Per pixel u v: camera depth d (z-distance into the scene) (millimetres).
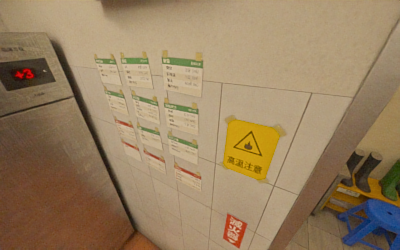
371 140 1580
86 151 977
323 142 348
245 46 342
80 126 908
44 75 718
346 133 312
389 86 252
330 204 1847
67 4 597
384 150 1562
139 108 657
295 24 283
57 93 778
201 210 782
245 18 319
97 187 1113
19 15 856
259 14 304
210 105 463
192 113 512
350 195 1745
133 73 575
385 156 1579
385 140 1523
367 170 1599
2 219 718
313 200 419
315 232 1683
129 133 806
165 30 428
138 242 1661
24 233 805
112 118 834
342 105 301
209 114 480
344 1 242
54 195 882
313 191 407
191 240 1040
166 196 927
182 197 825
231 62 374
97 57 652
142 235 1719
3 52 600
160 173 832
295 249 1557
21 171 732
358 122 294
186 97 497
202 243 966
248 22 319
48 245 924
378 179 1701
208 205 725
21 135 701
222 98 431
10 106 652
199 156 597
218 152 534
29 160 747
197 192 724
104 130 964
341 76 283
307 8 266
